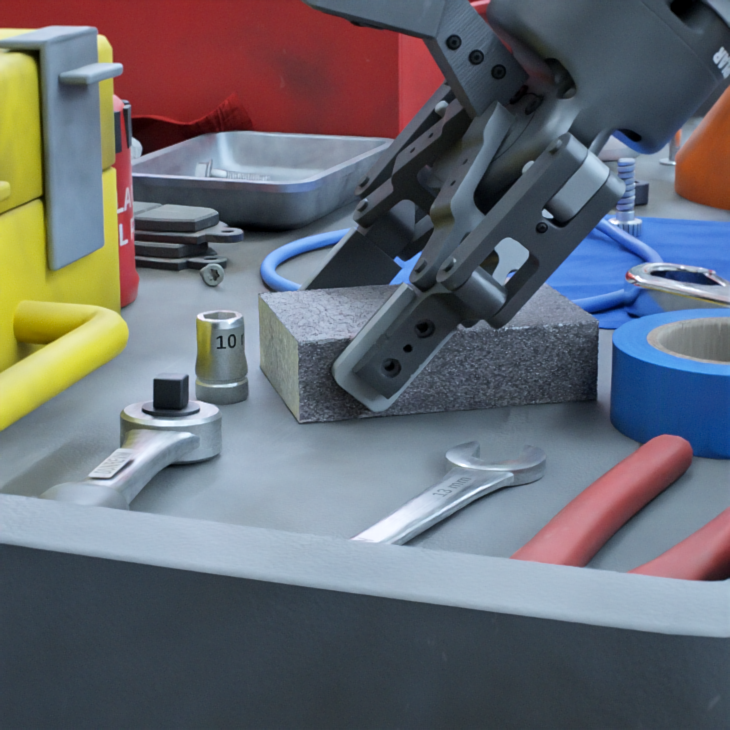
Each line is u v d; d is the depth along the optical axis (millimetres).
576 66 613
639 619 316
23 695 362
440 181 655
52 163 639
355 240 687
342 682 336
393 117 1012
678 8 631
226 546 350
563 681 322
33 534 356
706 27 616
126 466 538
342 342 625
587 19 613
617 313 757
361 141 1014
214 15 1041
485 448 603
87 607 351
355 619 332
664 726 317
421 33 613
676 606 321
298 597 335
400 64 1005
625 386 609
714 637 311
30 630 357
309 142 1024
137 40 1065
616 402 618
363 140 1014
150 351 714
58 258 649
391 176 704
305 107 1032
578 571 337
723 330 646
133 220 785
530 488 567
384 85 1010
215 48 1046
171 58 1059
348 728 338
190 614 344
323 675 337
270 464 590
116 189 762
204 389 650
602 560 512
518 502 556
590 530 504
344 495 563
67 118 647
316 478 578
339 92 1022
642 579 333
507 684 325
